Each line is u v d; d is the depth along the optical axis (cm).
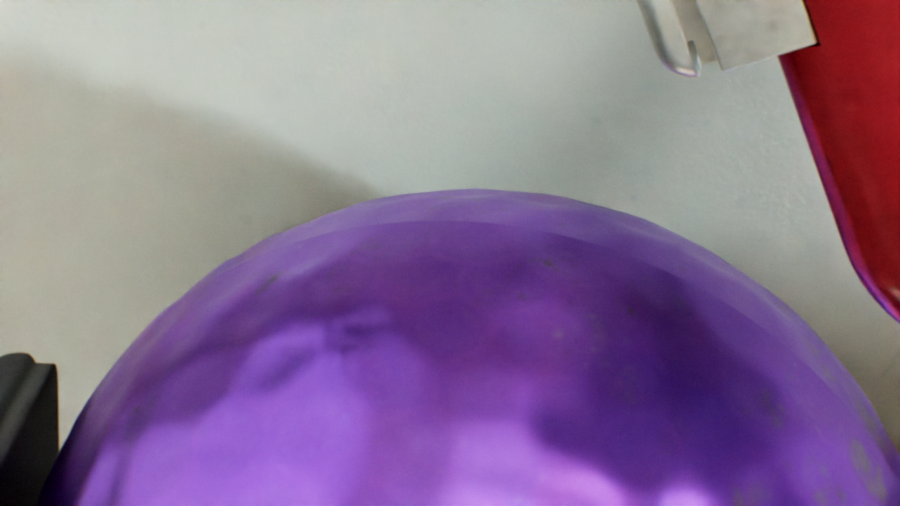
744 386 9.5
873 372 12.3
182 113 12.4
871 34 7.3
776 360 9.8
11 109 12.6
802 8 7.4
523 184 12.2
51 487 10.2
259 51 12.2
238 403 9.4
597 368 9.2
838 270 12.1
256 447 9.2
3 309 13.1
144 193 12.7
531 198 10.5
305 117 12.3
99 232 12.8
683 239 10.5
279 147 12.4
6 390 10.9
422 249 9.8
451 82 12.1
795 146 11.9
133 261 12.8
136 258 12.8
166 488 9.4
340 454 9.0
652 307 9.6
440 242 9.8
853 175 7.6
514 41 11.9
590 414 9.1
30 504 11.0
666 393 9.3
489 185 12.3
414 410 9.1
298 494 9.0
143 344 10.3
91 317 13.0
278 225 12.6
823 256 12.1
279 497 9.1
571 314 9.4
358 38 12.1
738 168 12.0
